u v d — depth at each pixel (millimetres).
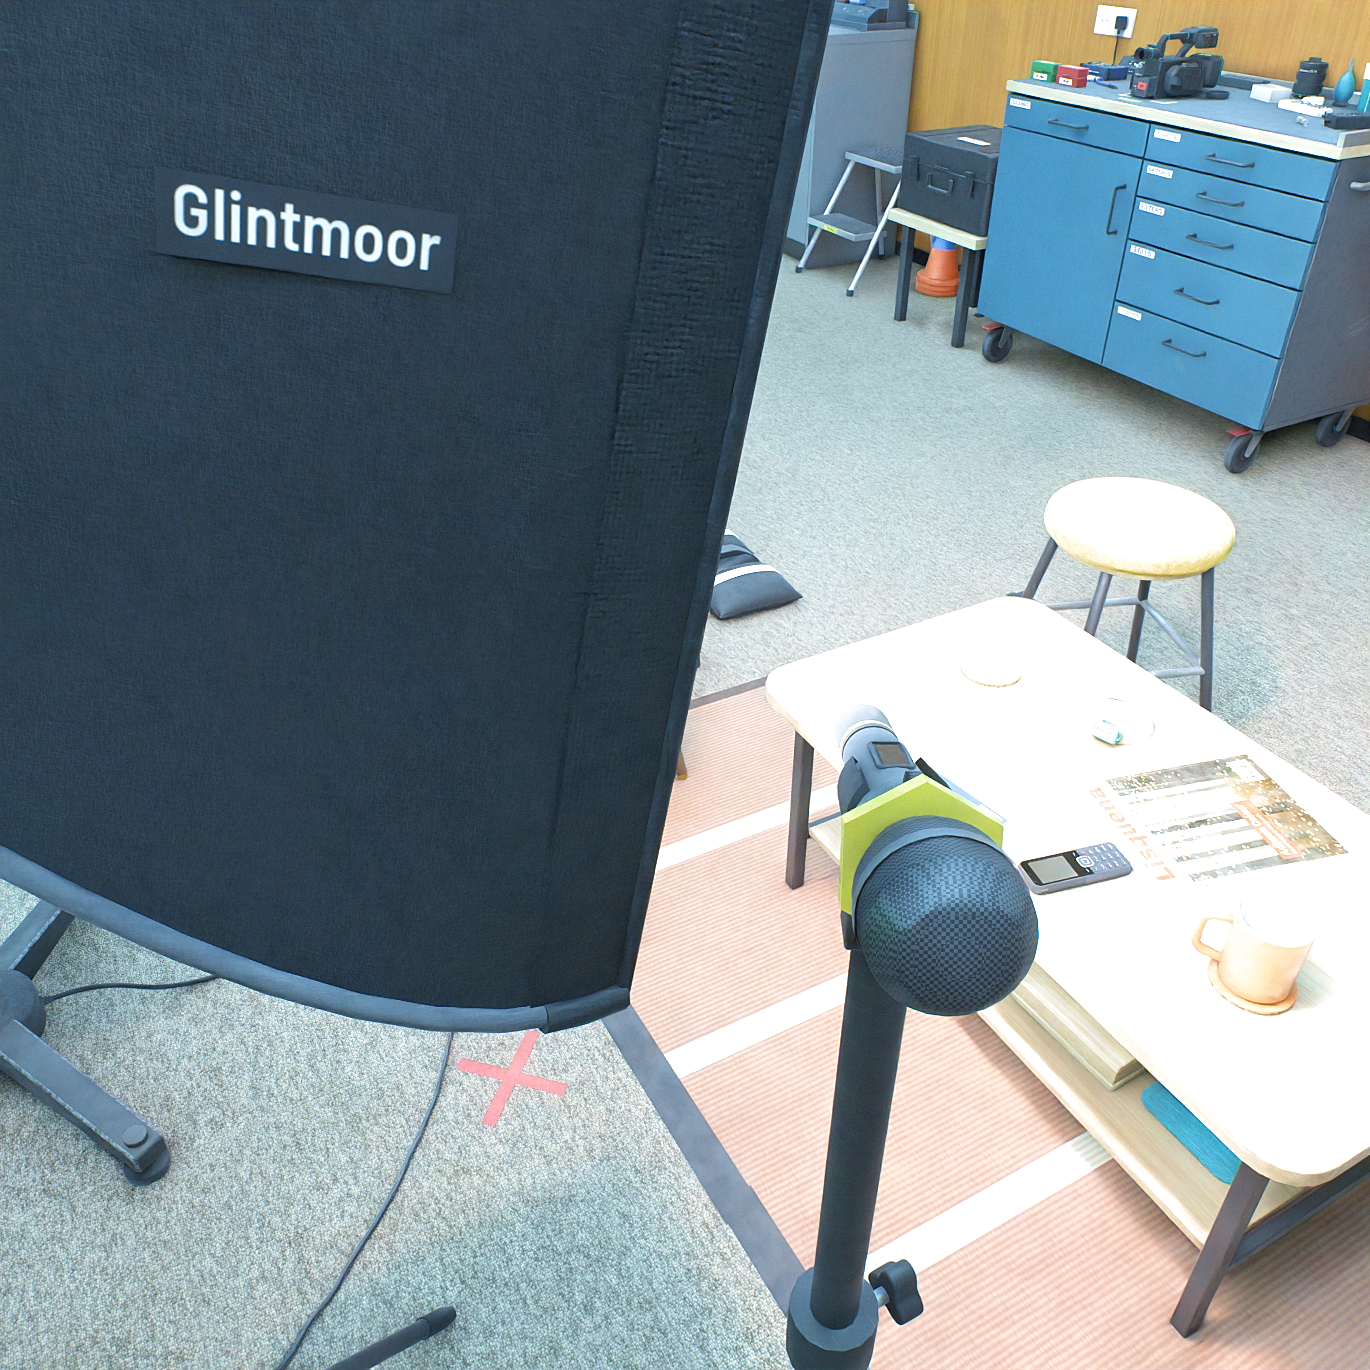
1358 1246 1528
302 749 408
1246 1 3628
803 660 1882
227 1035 1801
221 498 363
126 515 362
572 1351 1421
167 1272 1498
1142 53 3401
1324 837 1537
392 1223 1554
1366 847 1529
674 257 366
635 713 448
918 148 4241
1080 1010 1608
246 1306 1464
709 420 401
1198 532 2076
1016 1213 1563
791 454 3572
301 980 447
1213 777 1637
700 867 2098
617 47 331
